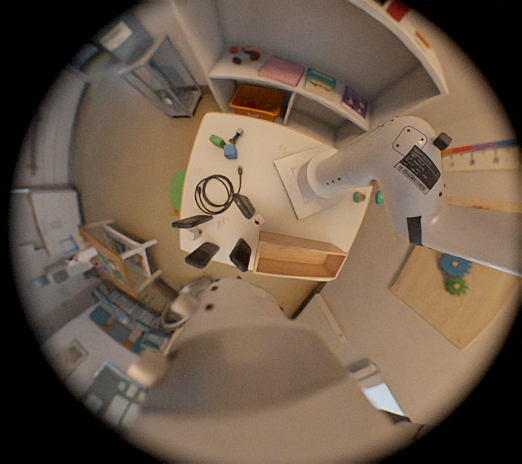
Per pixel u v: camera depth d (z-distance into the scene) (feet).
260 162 0.947
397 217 0.298
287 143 0.904
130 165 1.923
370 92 0.791
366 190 1.083
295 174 0.942
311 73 0.806
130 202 2.280
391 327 0.946
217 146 0.846
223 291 0.172
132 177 2.059
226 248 1.170
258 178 0.990
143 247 2.196
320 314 2.599
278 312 0.178
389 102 0.629
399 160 0.184
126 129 1.455
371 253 2.041
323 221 1.158
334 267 1.075
